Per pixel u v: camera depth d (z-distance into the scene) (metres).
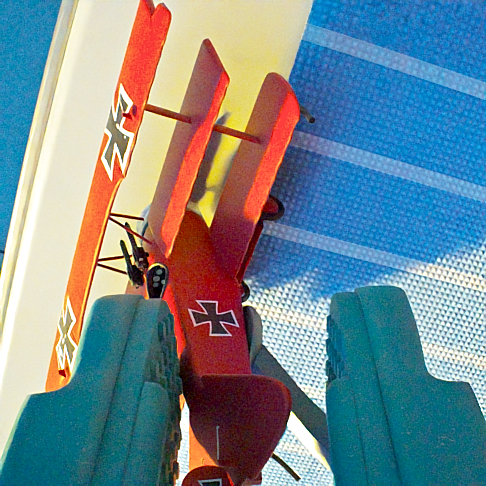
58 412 0.077
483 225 0.155
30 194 0.158
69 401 0.079
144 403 0.080
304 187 0.150
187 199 0.124
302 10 0.132
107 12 0.133
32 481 0.068
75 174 0.152
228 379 0.102
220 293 0.128
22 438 0.074
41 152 0.151
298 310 0.168
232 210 0.133
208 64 0.118
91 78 0.140
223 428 0.102
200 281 0.129
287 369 0.178
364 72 0.137
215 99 0.116
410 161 0.147
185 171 0.125
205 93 0.119
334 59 0.135
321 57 0.135
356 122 0.142
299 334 0.171
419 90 0.138
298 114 0.115
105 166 0.127
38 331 0.175
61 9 0.135
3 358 0.181
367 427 0.074
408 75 0.137
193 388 0.110
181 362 0.115
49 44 1.068
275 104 0.121
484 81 0.137
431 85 0.138
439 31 0.132
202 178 0.152
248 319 0.126
